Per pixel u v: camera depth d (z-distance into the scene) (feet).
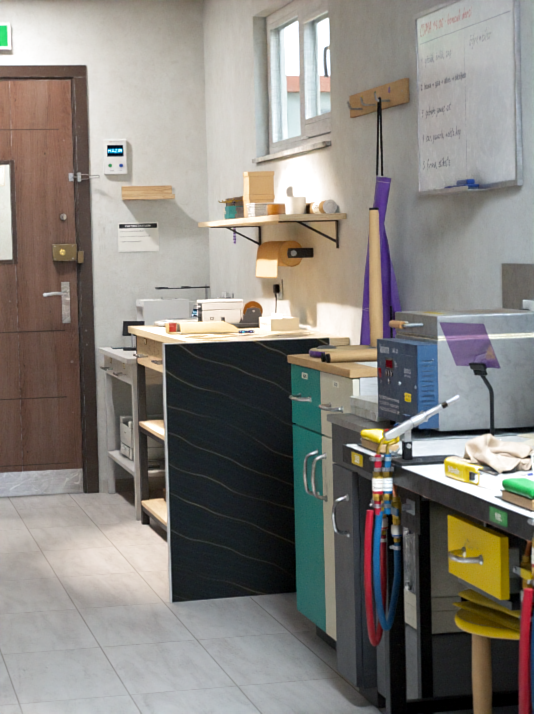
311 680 16.462
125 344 29.561
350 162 21.073
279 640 18.167
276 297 24.814
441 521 14.043
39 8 28.920
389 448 12.541
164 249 29.620
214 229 29.304
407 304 19.088
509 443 11.772
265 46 25.977
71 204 29.226
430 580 13.676
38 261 29.155
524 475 11.326
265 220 21.796
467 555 11.185
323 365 16.765
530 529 9.606
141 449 25.965
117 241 29.432
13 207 29.002
